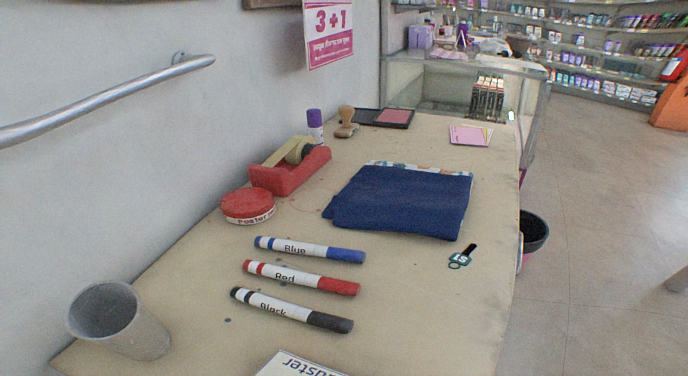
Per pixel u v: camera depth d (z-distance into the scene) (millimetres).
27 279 232
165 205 408
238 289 344
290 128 655
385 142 679
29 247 231
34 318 242
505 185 540
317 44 531
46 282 250
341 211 470
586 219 1594
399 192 496
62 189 258
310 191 531
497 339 296
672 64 2590
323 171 583
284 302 332
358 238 437
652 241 1394
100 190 305
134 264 371
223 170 504
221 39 398
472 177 537
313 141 580
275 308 325
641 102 3425
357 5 748
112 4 237
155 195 387
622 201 1726
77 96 244
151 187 378
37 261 240
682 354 875
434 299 349
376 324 323
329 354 292
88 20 225
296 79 618
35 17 196
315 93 706
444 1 3520
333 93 789
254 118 538
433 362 280
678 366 843
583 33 3178
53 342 260
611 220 1574
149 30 286
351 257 390
